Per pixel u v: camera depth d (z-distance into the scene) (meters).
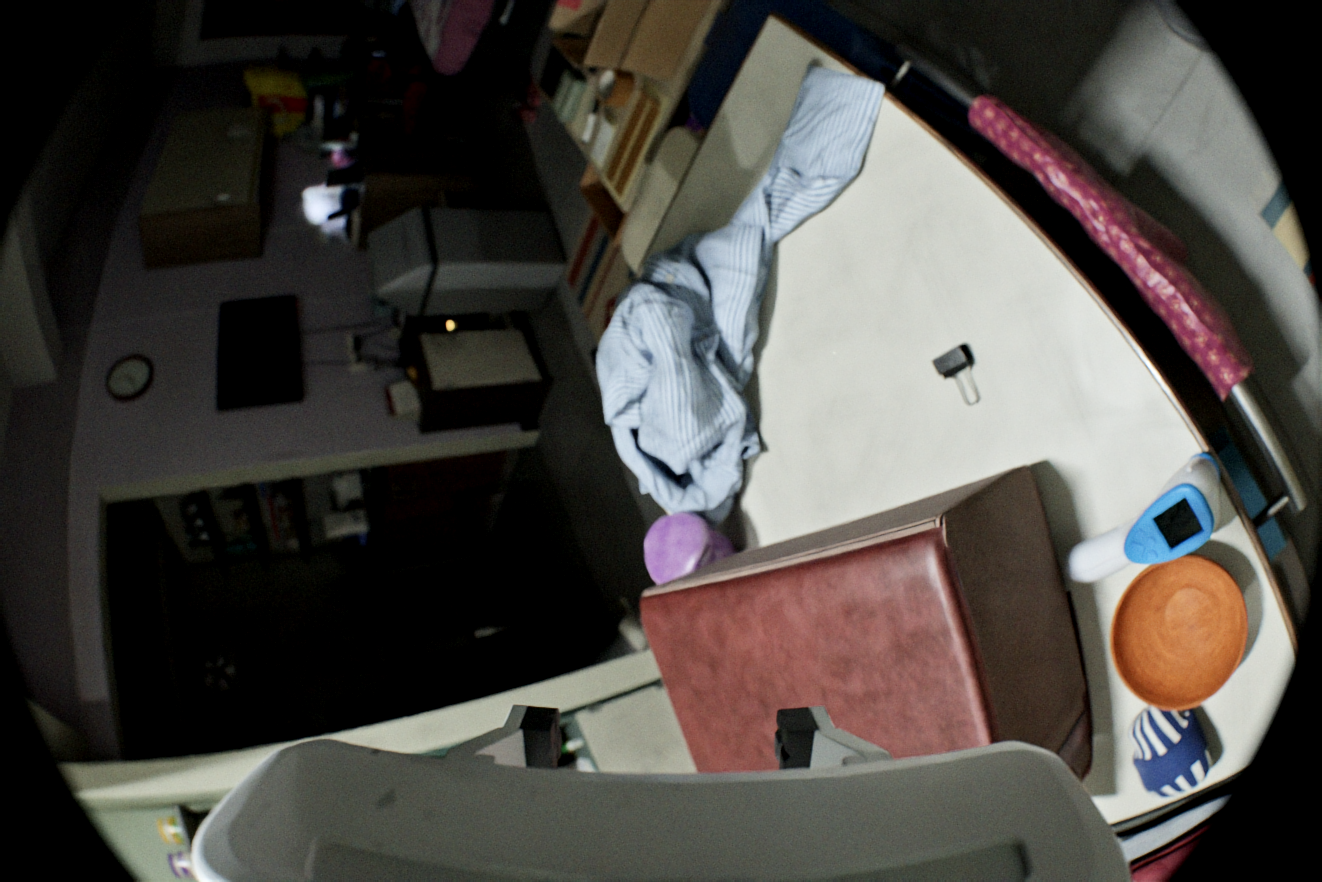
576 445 2.838
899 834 0.103
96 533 1.852
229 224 2.823
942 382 0.525
